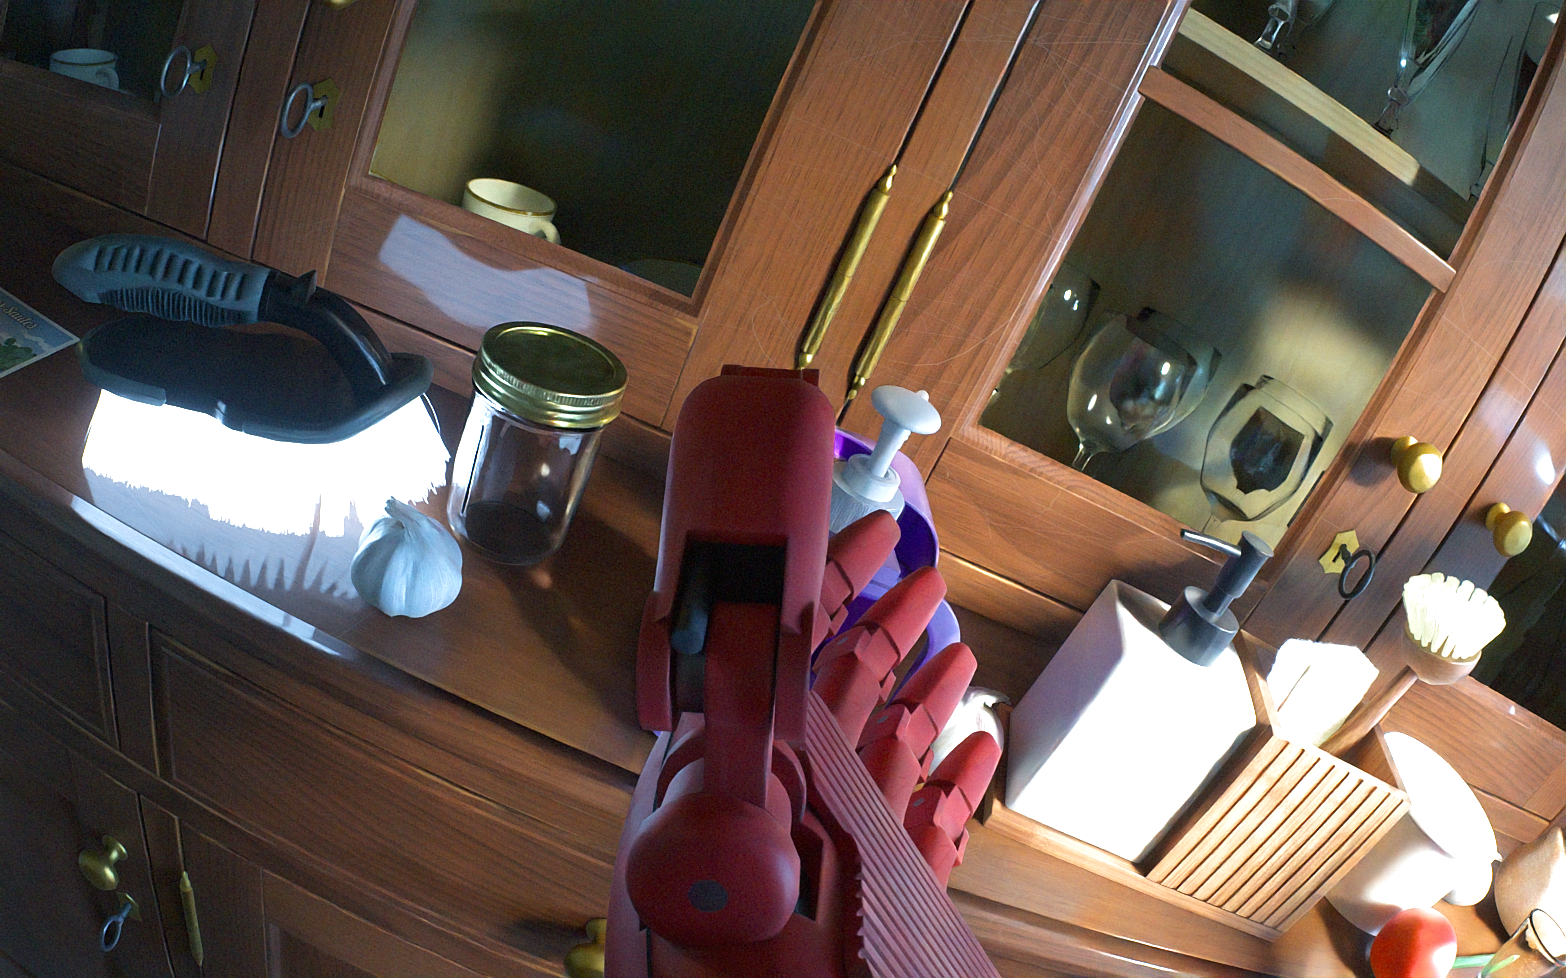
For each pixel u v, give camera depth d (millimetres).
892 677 219
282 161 511
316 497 440
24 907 606
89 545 352
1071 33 433
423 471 446
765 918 92
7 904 616
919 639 552
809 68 461
